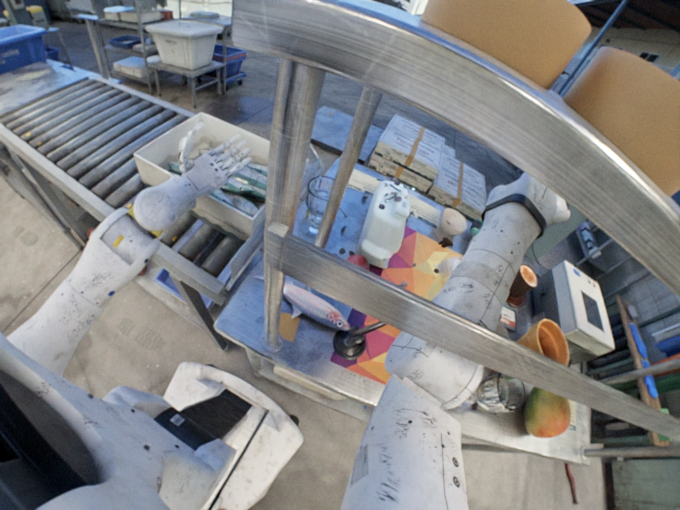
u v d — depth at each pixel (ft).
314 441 3.569
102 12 2.151
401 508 0.345
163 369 3.524
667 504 2.402
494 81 0.220
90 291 0.947
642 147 0.311
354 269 0.620
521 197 1.045
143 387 3.249
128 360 3.388
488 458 3.881
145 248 1.160
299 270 0.696
